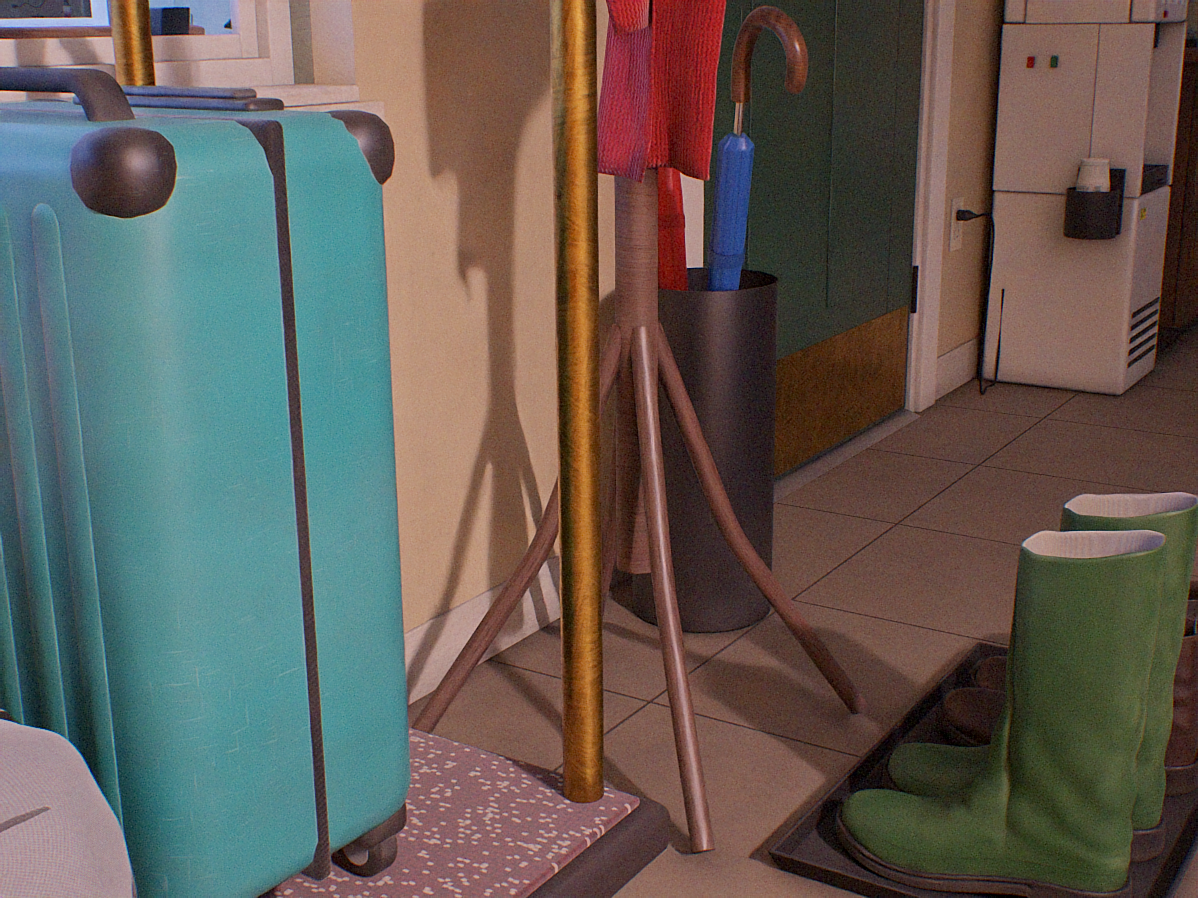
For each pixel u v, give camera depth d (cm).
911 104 304.9
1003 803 144.2
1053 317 342.2
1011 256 344.1
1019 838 143.6
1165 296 366.2
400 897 105.7
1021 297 345.1
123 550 86.3
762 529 211.6
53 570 90.7
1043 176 336.0
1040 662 138.0
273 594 92.0
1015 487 275.4
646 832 116.6
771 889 149.7
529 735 182.3
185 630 87.8
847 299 290.6
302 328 90.5
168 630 87.5
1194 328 411.2
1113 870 140.8
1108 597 132.9
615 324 166.2
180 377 84.1
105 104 88.8
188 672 88.5
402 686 103.5
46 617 91.8
